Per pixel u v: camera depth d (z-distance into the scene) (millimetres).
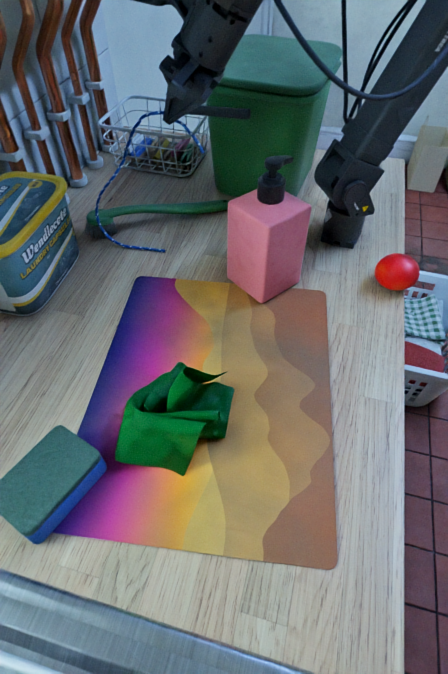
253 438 477
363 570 393
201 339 570
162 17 1091
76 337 576
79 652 354
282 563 396
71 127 804
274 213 530
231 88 641
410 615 1143
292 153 694
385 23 2215
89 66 790
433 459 1424
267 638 361
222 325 586
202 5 432
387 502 433
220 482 445
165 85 1190
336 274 654
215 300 617
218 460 460
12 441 479
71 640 359
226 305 610
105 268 666
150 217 753
